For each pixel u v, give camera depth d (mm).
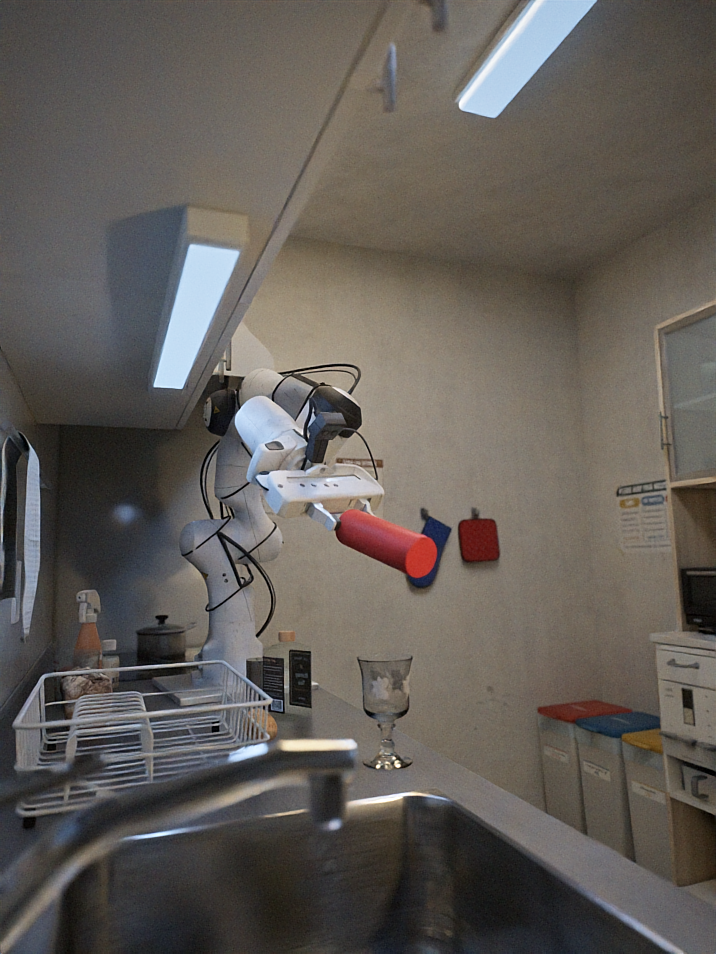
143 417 1597
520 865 667
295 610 2586
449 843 798
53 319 956
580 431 3197
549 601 3011
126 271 807
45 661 1864
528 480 3053
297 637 2575
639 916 538
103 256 766
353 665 2642
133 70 481
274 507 941
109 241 732
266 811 785
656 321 2796
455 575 2856
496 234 2814
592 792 2555
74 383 1289
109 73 483
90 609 1513
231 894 740
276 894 757
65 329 997
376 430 2808
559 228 2776
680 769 2146
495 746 2822
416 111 2031
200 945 720
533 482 3062
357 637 2662
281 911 756
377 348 2859
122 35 449
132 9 428
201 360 1164
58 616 2282
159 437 2479
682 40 1776
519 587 2964
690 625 2255
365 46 466
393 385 2864
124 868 707
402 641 2730
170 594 2422
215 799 389
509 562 2962
